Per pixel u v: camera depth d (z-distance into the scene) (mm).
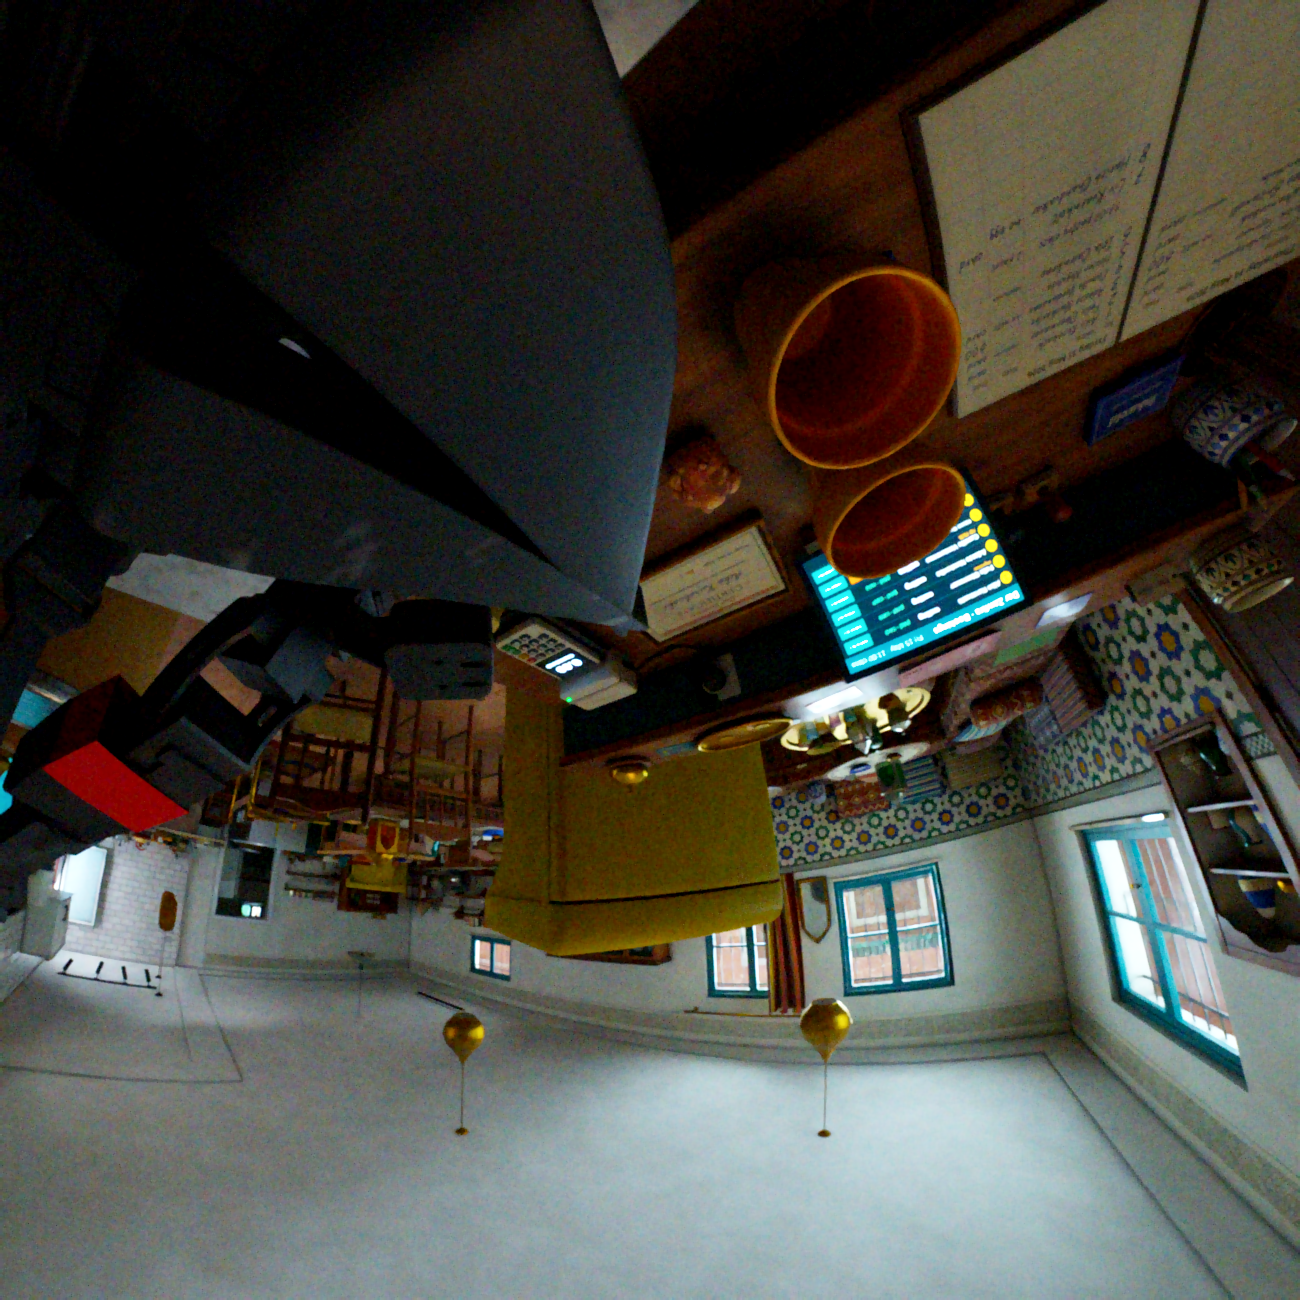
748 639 640
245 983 4788
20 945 2303
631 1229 1041
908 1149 981
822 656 535
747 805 1199
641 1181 1392
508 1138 1940
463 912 6636
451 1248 970
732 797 1194
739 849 1121
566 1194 1353
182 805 168
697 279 223
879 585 384
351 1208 1156
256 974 5317
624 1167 1543
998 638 371
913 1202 676
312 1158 1502
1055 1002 1237
